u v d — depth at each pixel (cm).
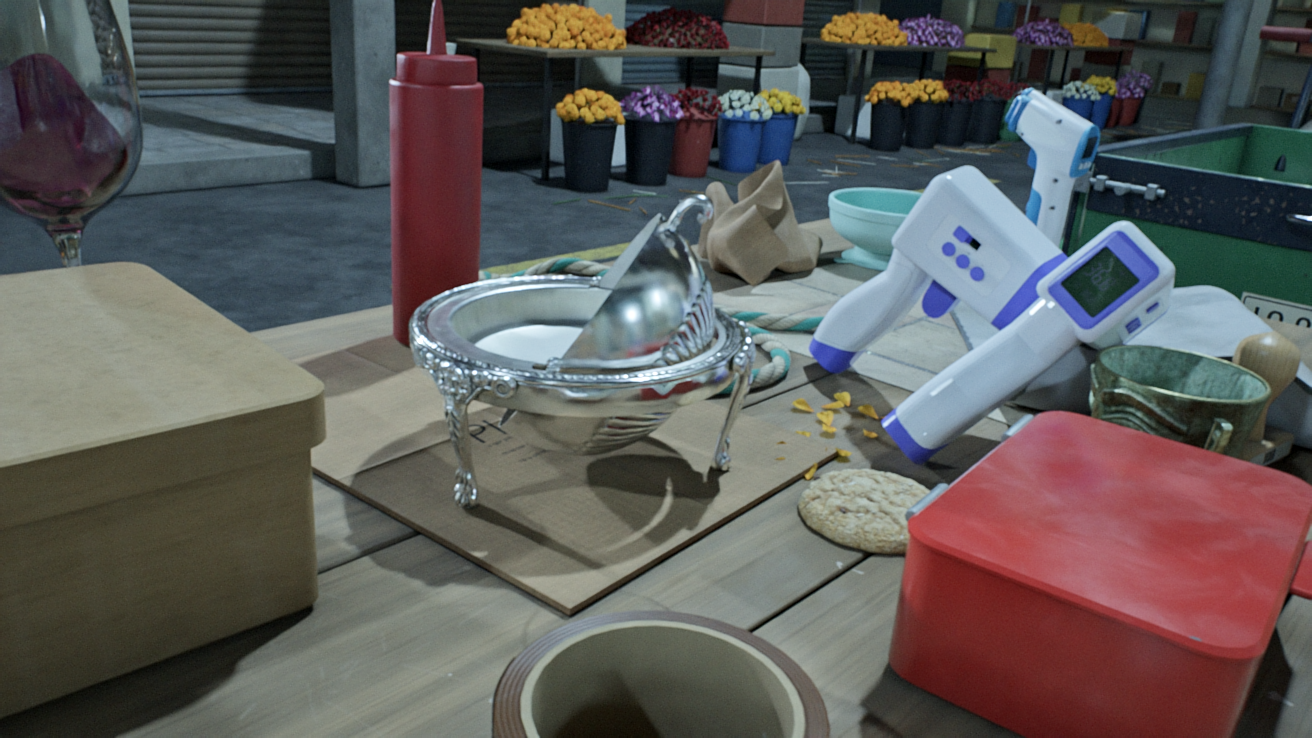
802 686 28.8
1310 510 38.7
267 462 35.3
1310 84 245.3
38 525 30.7
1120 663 31.5
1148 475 40.6
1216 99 411.7
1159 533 36.1
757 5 673.1
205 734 32.2
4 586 30.5
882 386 65.4
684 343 45.8
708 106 566.6
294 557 37.1
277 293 329.3
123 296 43.5
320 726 32.9
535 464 50.6
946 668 35.3
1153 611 31.3
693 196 47.0
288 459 35.8
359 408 55.5
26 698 32.0
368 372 60.5
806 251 88.6
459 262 63.3
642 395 43.2
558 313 55.3
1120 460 41.8
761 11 672.2
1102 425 45.3
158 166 448.5
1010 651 33.7
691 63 697.3
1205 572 33.8
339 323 69.6
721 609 40.6
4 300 42.0
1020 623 33.2
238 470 34.6
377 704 34.0
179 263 353.4
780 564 44.1
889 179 623.4
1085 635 32.0
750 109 620.4
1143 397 49.0
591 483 49.1
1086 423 45.4
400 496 46.6
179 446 32.4
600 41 551.0
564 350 52.2
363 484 47.4
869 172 643.5
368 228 418.5
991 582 33.5
